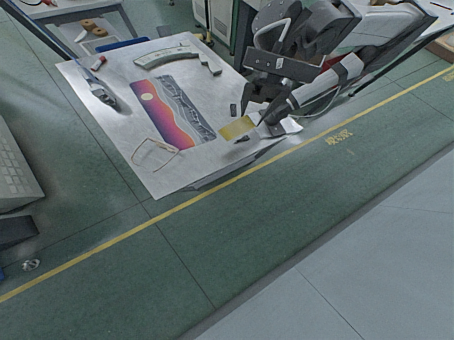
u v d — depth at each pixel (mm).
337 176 1420
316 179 1395
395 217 1022
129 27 1020
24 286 992
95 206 1188
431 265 657
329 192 1360
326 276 855
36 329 927
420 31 260
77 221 1144
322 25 210
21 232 1017
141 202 1222
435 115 1778
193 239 1155
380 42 279
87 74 570
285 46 224
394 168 1492
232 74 692
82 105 1498
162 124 575
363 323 585
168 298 1022
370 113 1719
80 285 1014
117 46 1030
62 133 1381
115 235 1129
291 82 1804
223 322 900
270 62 194
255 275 1102
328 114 1672
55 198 1189
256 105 639
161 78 653
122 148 532
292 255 1163
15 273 1012
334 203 1328
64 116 1442
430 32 822
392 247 826
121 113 581
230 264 1115
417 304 561
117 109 586
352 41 259
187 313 1001
